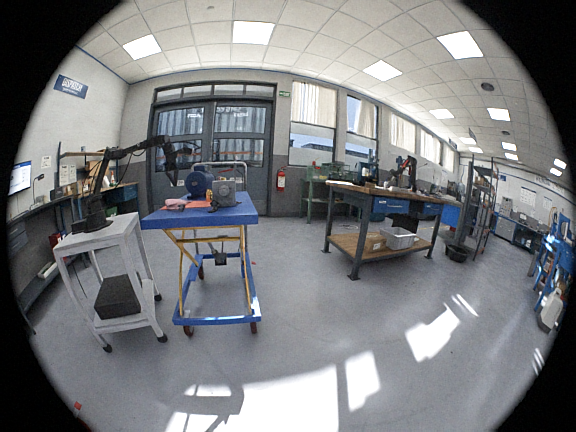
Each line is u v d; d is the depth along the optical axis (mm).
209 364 696
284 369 736
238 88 2696
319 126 3440
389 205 1409
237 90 2707
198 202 876
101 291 590
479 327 721
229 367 706
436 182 5036
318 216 3968
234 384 613
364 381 637
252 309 868
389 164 4143
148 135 2353
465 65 770
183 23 778
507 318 611
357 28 1121
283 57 2132
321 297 1347
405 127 3977
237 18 997
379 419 402
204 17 808
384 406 466
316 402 549
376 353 805
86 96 668
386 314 1123
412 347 789
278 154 3304
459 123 2747
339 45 1625
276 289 1423
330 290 1438
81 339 389
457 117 2516
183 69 2005
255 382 644
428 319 994
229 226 749
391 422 365
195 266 1268
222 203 772
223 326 982
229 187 763
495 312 772
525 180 1990
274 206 3633
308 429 409
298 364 771
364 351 832
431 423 257
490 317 753
